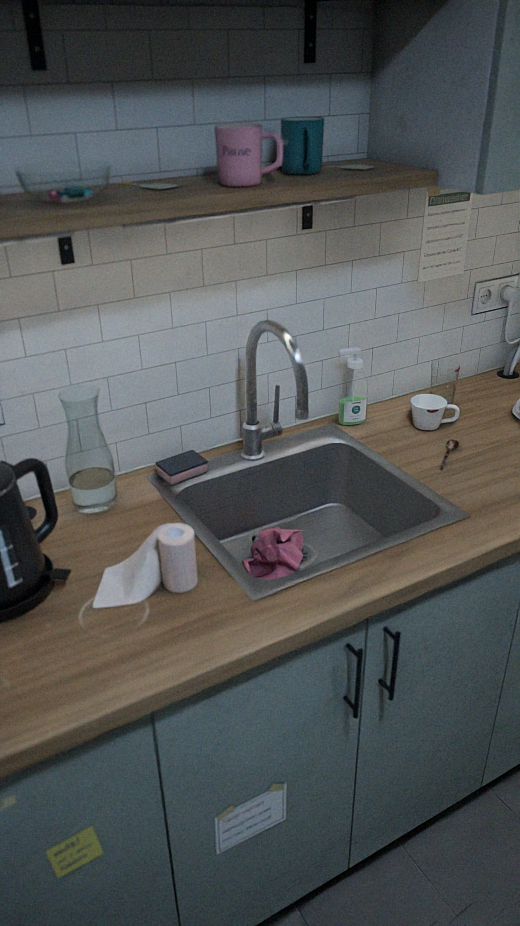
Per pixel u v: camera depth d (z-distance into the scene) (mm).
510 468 1550
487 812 1827
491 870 1698
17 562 1145
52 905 1142
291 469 1630
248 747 1223
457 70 1263
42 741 956
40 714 993
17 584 1154
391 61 1396
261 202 1204
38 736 961
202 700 1112
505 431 1699
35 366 1364
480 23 1197
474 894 1650
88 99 1213
